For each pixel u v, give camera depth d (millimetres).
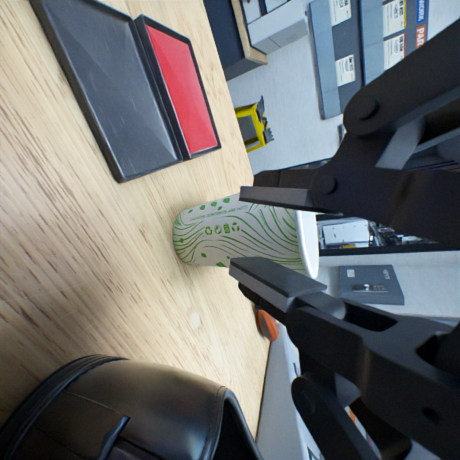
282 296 72
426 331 55
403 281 1898
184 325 190
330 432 56
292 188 75
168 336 172
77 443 69
